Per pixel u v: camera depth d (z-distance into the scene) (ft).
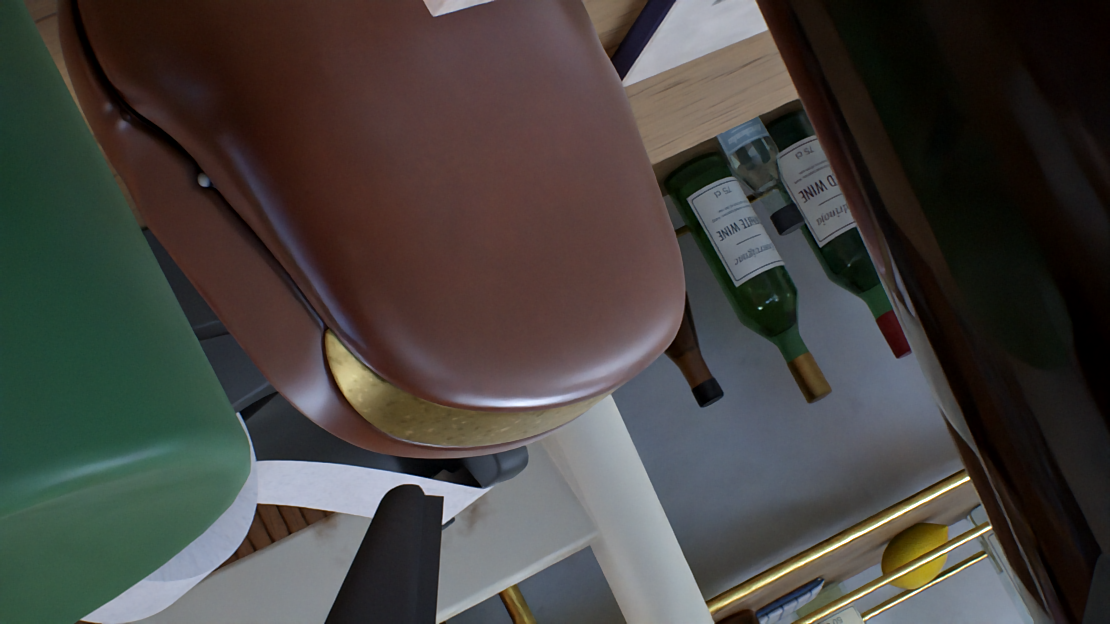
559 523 3.435
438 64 1.254
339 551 3.406
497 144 1.261
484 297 1.214
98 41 1.174
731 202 9.936
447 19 1.274
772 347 10.421
